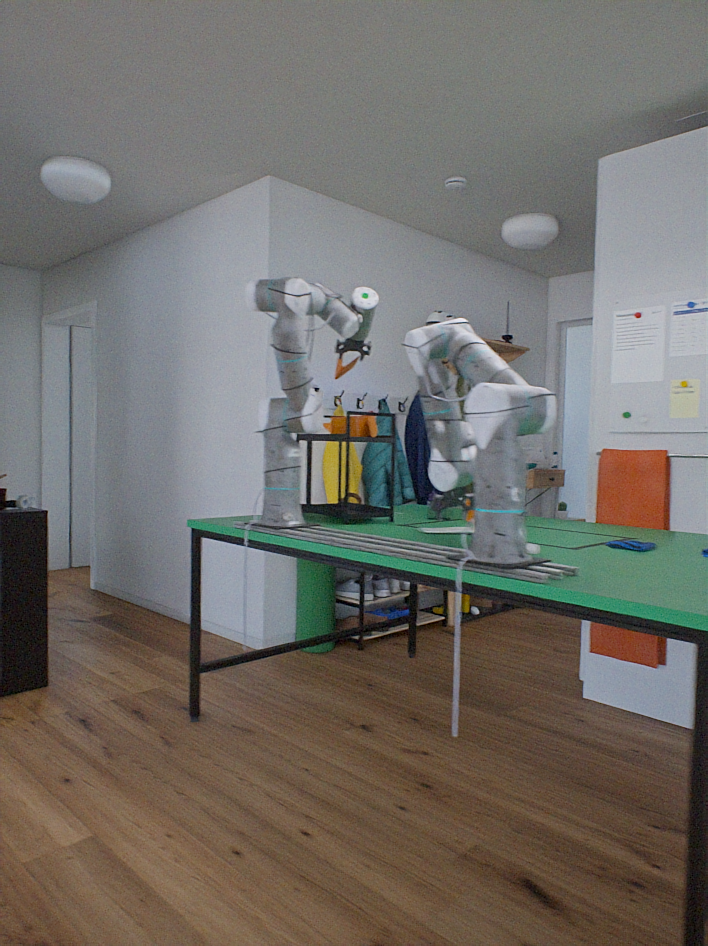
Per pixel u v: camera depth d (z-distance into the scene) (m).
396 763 2.322
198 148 3.145
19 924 1.519
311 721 2.658
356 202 3.804
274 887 1.662
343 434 2.537
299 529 2.235
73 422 5.656
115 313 4.640
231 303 3.689
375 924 1.541
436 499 2.278
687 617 1.272
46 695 2.872
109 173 3.463
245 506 3.634
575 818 2.000
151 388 4.315
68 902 1.594
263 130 2.951
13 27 2.248
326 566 3.520
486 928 1.536
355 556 1.927
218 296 3.775
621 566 1.751
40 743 2.420
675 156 2.663
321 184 3.551
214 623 3.855
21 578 2.878
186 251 3.997
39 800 2.040
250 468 3.596
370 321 2.514
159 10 2.143
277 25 2.208
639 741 2.537
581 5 2.078
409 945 1.479
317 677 3.160
